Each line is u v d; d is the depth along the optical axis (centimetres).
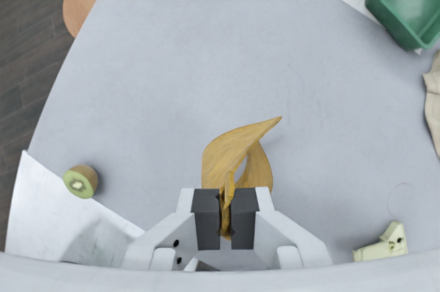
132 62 37.5
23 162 43.2
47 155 38.9
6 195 126.0
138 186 37.9
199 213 8.4
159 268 6.1
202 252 37.5
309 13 35.6
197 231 8.7
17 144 124.5
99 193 38.4
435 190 34.9
